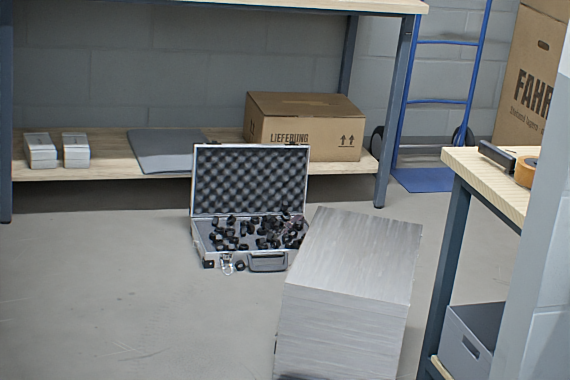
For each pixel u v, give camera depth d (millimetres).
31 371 2623
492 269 3653
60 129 3861
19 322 2835
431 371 2611
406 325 3162
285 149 3609
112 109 4007
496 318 2619
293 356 2613
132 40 3924
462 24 4533
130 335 2861
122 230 3487
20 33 3734
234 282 3255
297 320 2570
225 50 4105
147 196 3793
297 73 4286
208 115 4194
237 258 3347
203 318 3011
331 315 2553
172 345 2845
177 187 3918
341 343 2580
